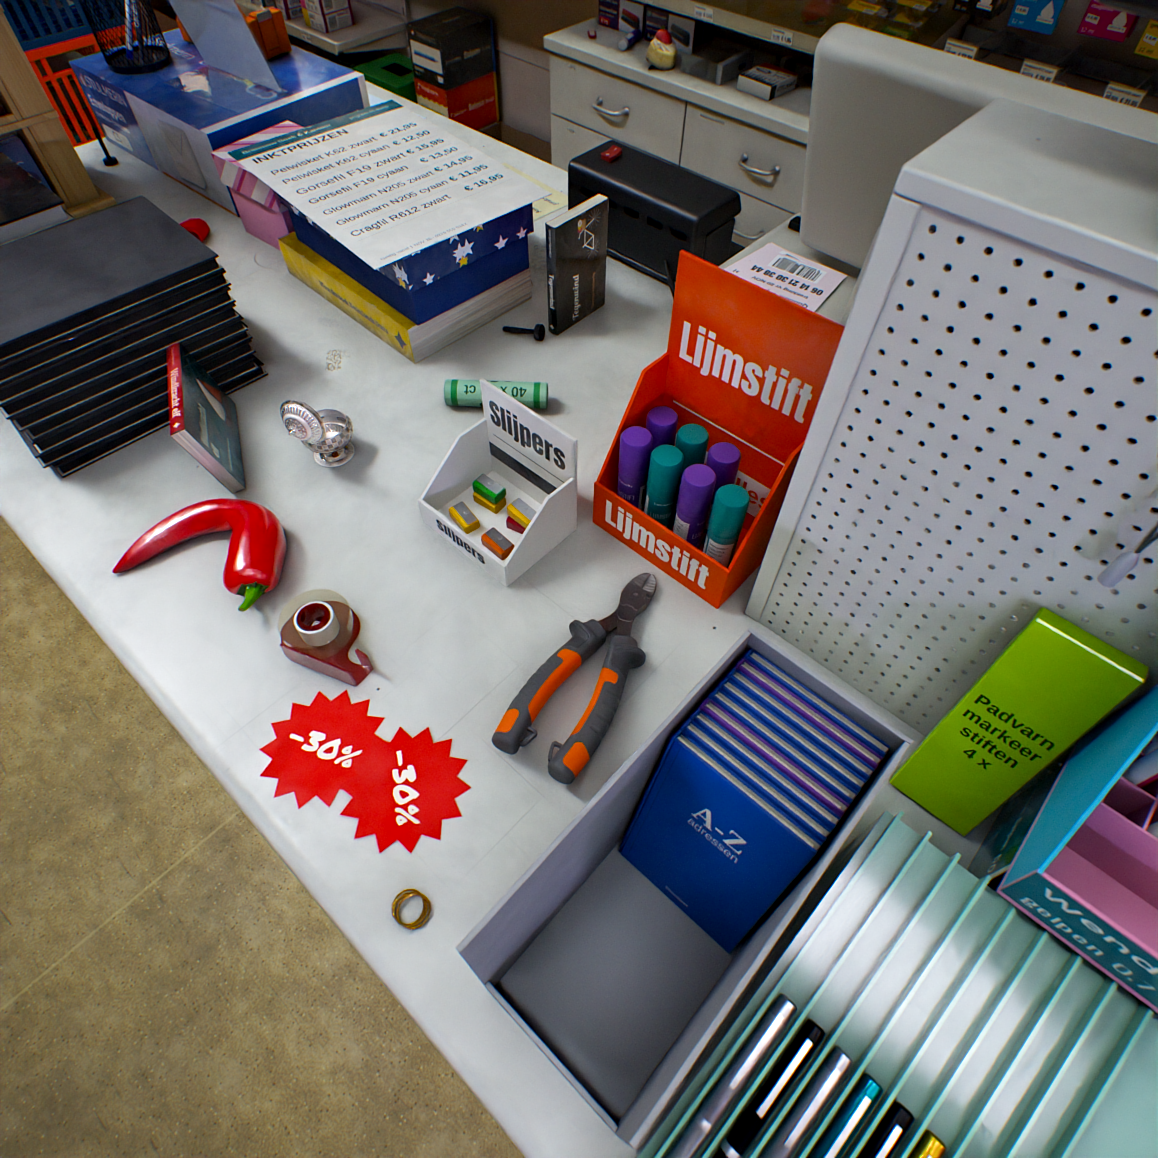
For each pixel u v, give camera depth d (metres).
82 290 0.604
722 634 0.564
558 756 0.473
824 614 0.510
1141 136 0.409
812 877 0.325
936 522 0.397
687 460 0.560
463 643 0.557
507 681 0.538
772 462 0.552
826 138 0.542
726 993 0.318
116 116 0.977
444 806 0.482
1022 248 0.289
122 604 0.575
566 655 0.525
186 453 0.675
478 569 0.599
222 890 1.413
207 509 0.604
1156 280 0.264
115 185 0.972
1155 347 0.278
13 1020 1.282
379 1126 1.199
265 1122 1.201
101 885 1.416
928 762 0.462
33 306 0.590
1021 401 0.326
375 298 0.753
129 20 0.930
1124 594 0.347
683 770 0.382
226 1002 1.302
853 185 0.559
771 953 0.433
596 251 0.756
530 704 0.497
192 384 0.632
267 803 0.483
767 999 0.370
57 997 1.304
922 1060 0.356
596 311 0.814
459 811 0.480
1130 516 0.323
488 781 0.493
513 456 0.618
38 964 1.335
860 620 0.488
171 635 0.559
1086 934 0.335
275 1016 1.290
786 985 0.379
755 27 1.665
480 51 2.505
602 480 0.593
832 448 0.416
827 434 0.410
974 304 0.314
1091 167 0.299
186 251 0.641
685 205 0.773
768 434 0.538
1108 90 1.312
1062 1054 0.344
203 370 0.670
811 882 0.324
